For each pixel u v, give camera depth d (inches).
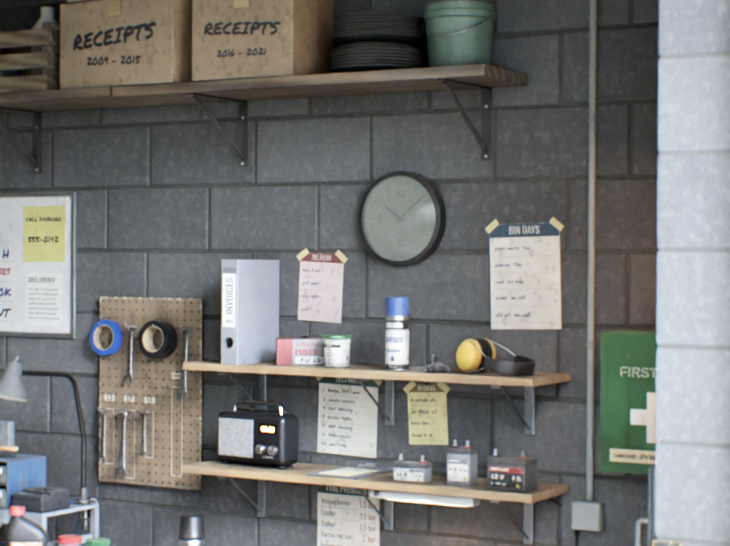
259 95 190.69
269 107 195.88
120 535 207.57
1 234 217.09
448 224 183.70
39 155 213.84
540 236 177.86
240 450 189.51
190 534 187.01
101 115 209.15
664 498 135.76
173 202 203.14
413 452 186.09
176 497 203.08
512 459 170.01
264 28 182.78
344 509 190.51
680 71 134.93
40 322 213.71
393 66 176.34
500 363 170.35
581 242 175.62
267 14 182.65
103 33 193.86
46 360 213.71
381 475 182.33
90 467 210.05
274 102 195.52
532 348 178.52
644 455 166.15
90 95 194.53
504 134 180.17
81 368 210.70
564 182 176.58
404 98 186.51
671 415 135.43
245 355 188.02
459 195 182.99
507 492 169.50
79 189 211.04
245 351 188.01
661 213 135.80
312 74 185.36
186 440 201.06
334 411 191.23
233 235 198.57
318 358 185.61
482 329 181.60
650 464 165.85
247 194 197.54
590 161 174.04
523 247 178.89
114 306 206.69
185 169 202.21
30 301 214.57
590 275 174.10
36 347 214.57
